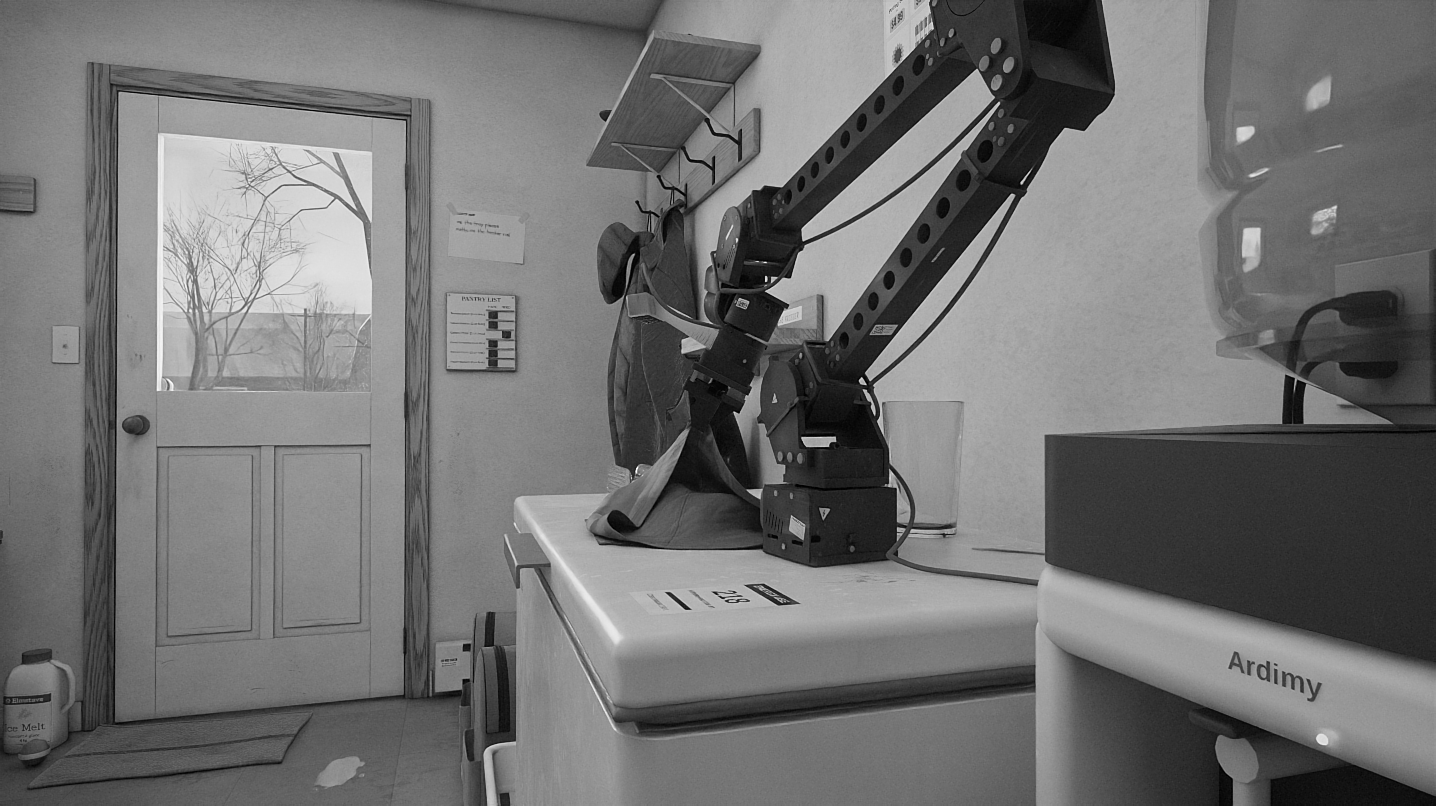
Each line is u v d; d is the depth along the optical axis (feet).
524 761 3.873
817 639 1.752
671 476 3.338
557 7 9.619
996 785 1.882
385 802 6.843
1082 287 3.098
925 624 1.836
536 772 3.302
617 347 8.988
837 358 2.463
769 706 1.764
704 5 7.841
